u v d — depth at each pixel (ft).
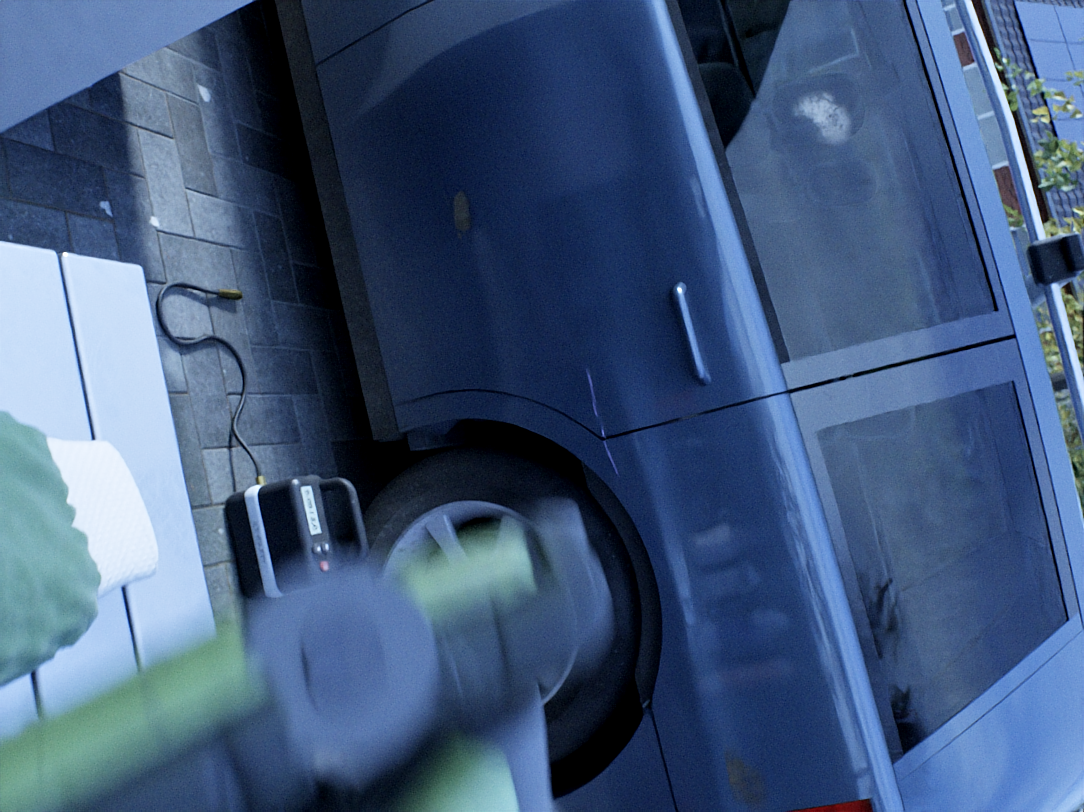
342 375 7.407
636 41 5.746
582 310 5.783
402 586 0.280
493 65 5.987
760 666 5.461
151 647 0.266
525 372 5.897
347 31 6.458
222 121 6.809
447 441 6.825
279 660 0.260
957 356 5.628
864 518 10.344
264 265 6.838
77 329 2.014
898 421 6.426
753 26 14.120
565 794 5.862
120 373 2.089
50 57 4.366
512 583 0.297
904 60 9.080
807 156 14.382
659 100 5.699
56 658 1.755
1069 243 5.661
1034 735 5.452
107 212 5.515
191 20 4.179
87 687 0.245
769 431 5.481
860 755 5.311
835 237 14.227
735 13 14.218
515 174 5.928
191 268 6.088
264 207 7.024
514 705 0.337
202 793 0.242
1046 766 5.470
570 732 5.855
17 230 4.891
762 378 5.502
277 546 5.608
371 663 0.268
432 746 0.315
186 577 2.110
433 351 6.185
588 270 5.779
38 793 0.227
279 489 5.609
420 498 6.224
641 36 5.739
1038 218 5.868
